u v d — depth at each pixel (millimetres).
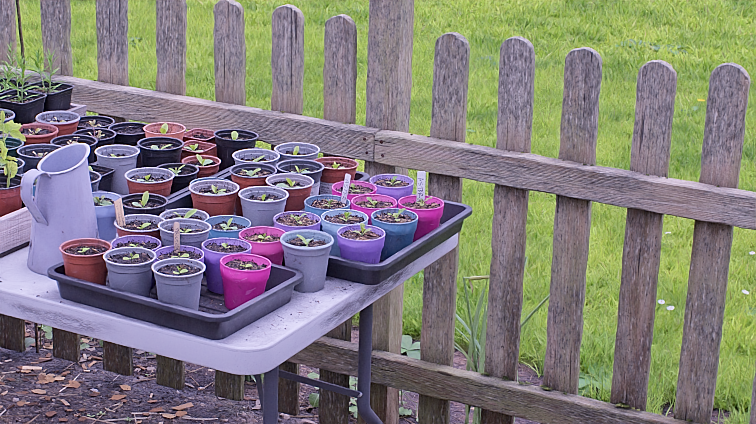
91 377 4373
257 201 3110
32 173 2930
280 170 3287
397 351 4028
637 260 3642
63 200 2961
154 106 4025
